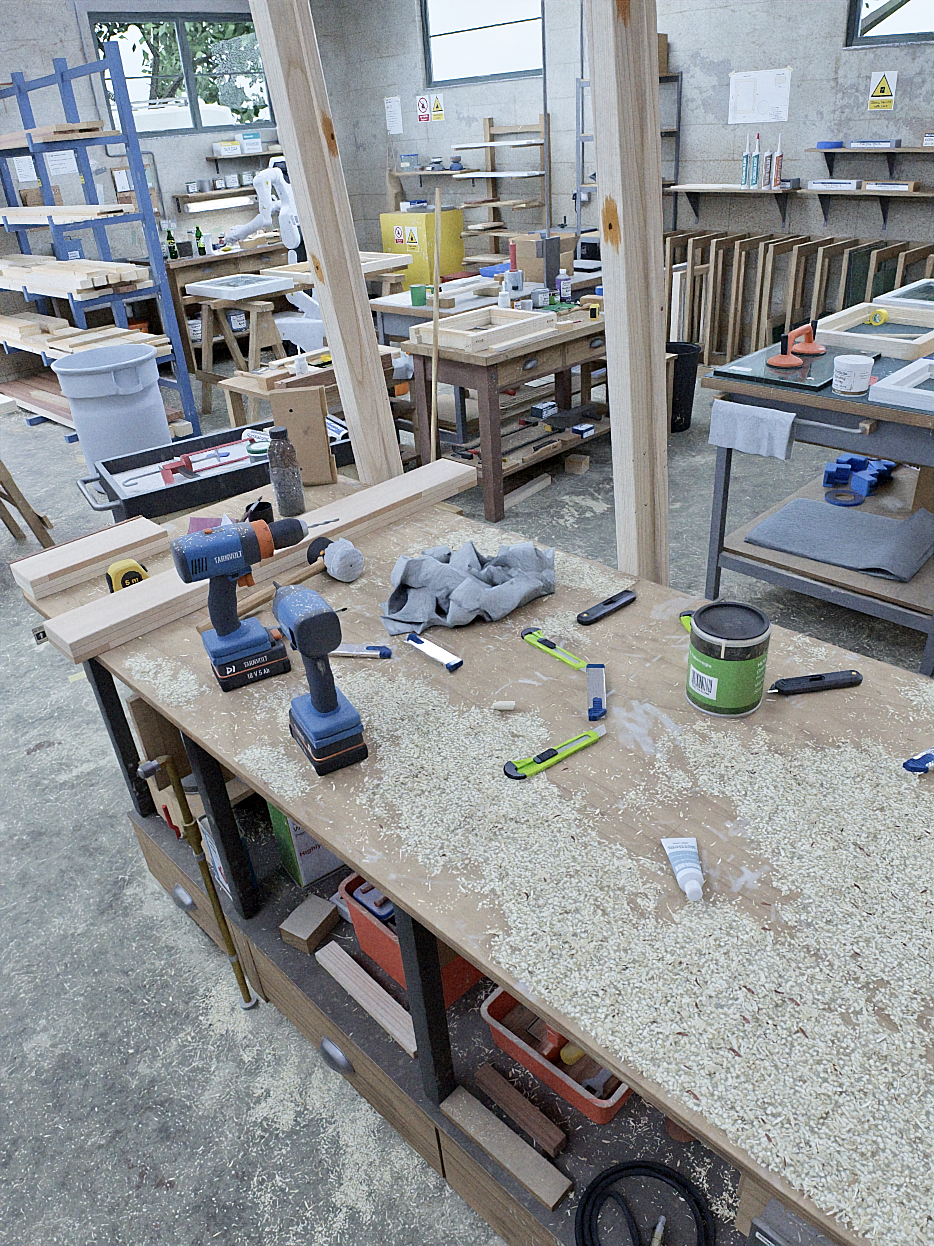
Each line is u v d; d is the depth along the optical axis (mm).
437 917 942
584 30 5926
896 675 1273
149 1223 1473
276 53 1554
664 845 1006
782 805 1051
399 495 1899
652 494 1537
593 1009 828
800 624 3064
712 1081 756
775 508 3413
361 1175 1530
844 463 3691
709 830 1027
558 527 3909
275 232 7404
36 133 4519
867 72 4808
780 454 2668
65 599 1667
